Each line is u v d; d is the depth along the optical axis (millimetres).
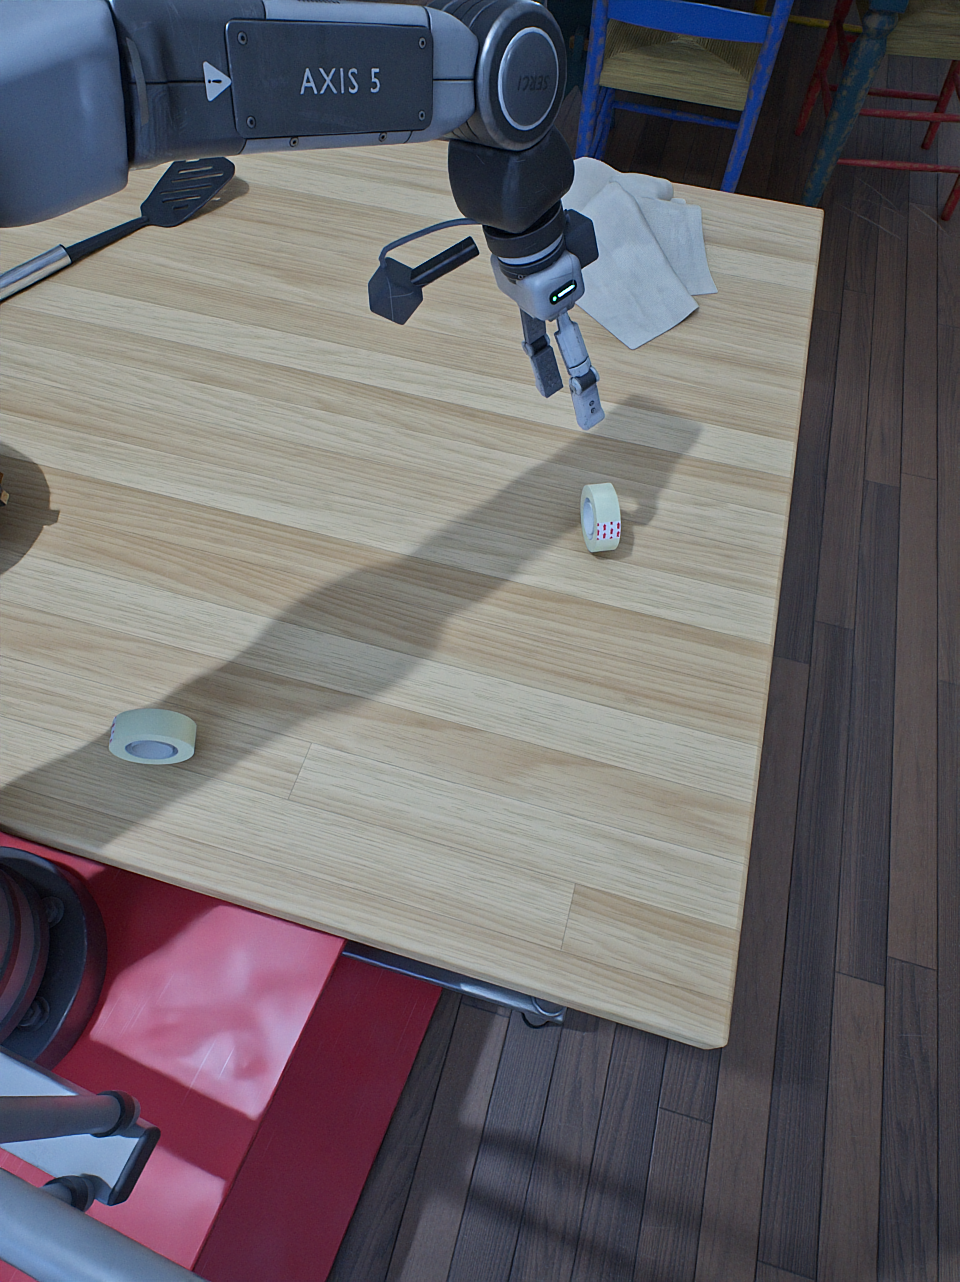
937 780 1492
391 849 550
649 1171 1182
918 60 2806
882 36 1846
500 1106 1219
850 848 1425
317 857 547
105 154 277
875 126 2591
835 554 1743
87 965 652
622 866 547
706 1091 1234
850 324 2115
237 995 679
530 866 546
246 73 292
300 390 765
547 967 515
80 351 785
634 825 562
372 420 747
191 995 679
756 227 904
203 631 632
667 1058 1255
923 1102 1232
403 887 538
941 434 1925
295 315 817
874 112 2120
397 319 464
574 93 2656
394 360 787
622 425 750
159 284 837
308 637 631
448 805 566
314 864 544
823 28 2907
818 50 2828
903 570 1726
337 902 532
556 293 458
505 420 750
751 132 1887
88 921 670
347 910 530
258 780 573
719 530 691
